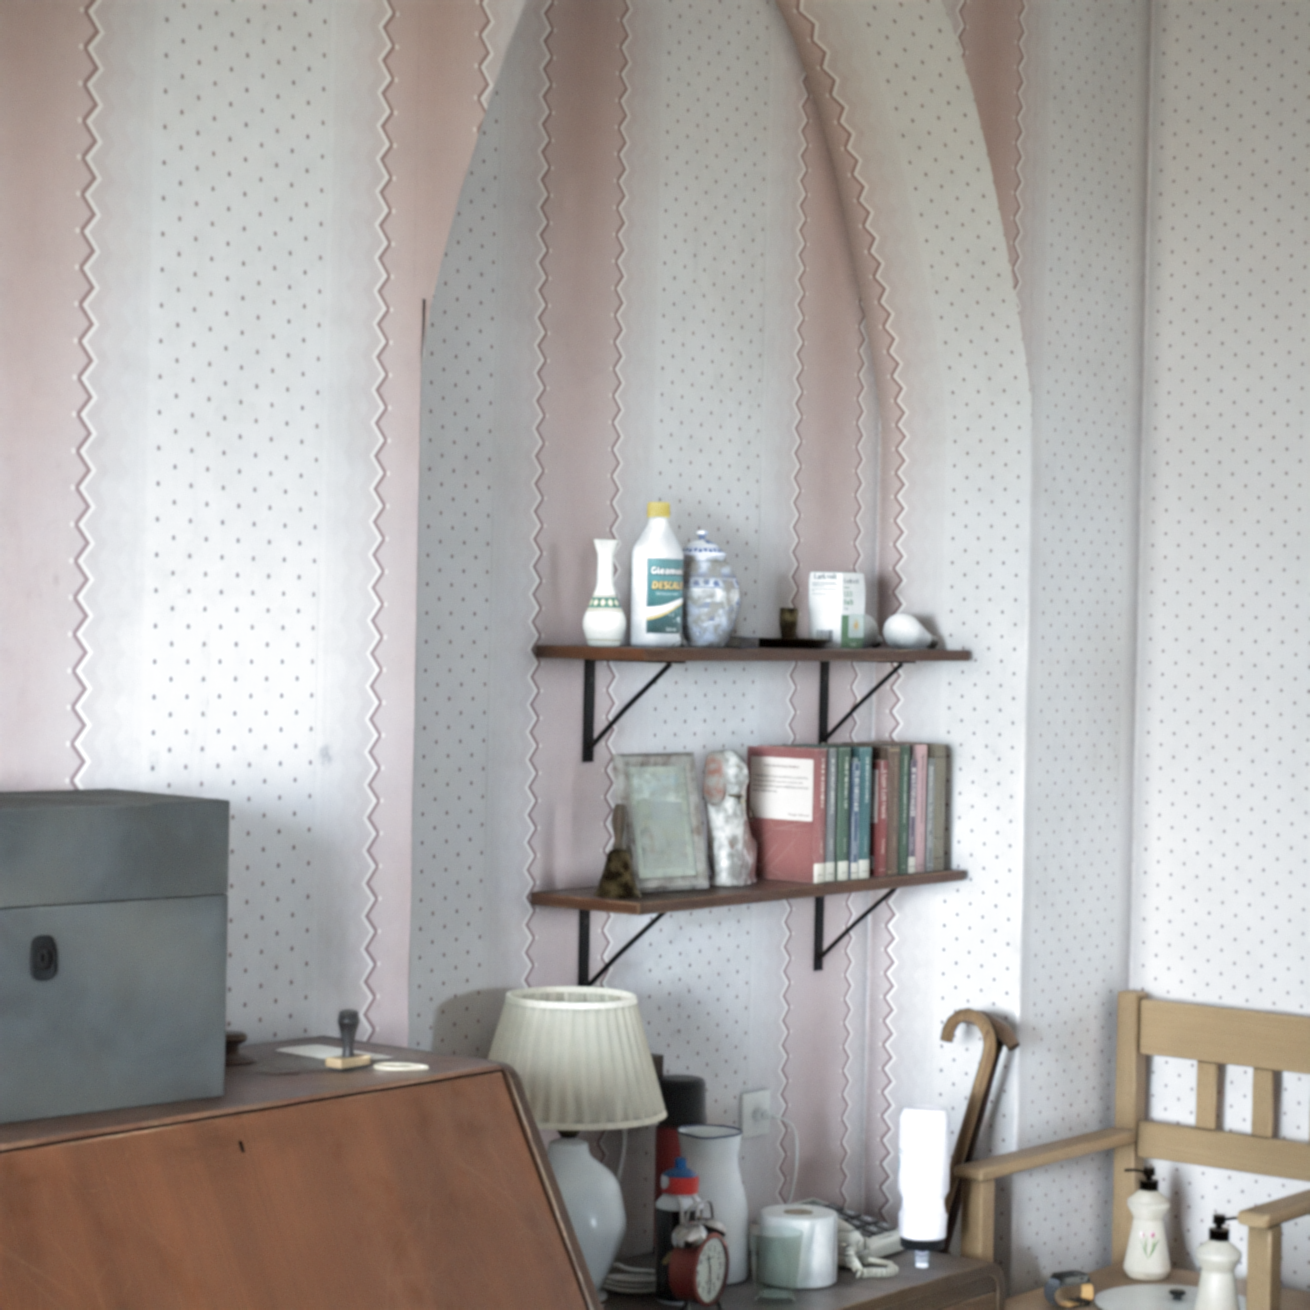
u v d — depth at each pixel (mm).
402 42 3482
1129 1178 4806
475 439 4028
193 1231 2778
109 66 3132
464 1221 3044
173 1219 2768
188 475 3233
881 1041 4787
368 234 3445
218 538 3271
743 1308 3994
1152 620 4871
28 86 3047
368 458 3453
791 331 4595
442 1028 4004
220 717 3279
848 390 4720
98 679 3140
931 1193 4239
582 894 4116
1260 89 4751
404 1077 3097
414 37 3497
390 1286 2927
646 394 4317
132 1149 2772
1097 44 4741
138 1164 2769
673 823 4219
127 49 3151
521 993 4039
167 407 3207
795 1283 4115
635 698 4170
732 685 4497
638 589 4139
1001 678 4646
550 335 4145
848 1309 4026
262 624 3326
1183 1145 4753
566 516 4182
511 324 4080
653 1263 4259
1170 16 4855
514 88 4073
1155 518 4869
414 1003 3959
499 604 4074
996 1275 4324
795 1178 4547
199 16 3230
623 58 4257
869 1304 4066
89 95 3111
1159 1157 4780
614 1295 4054
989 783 4659
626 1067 3919
